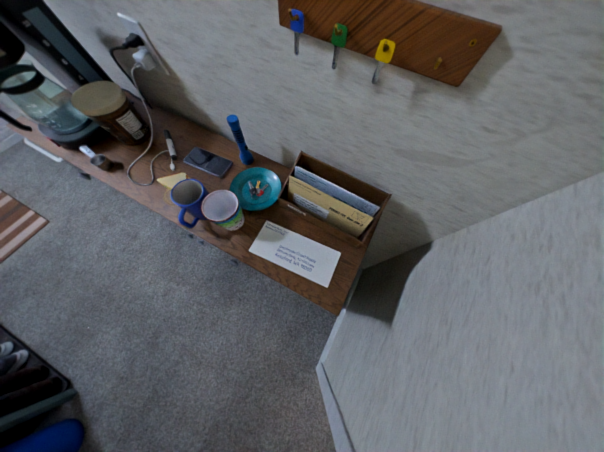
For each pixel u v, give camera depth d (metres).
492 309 0.315
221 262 1.288
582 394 0.189
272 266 0.488
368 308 0.822
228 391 1.028
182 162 0.598
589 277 0.225
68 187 1.450
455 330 0.361
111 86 0.522
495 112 0.266
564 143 0.259
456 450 0.265
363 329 0.763
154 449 0.930
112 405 0.985
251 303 1.200
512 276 0.310
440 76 0.252
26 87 0.468
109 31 0.507
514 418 0.226
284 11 0.275
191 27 0.382
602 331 0.196
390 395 0.439
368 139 0.401
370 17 0.238
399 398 0.409
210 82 0.485
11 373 0.918
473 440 0.253
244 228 0.524
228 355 1.090
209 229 0.518
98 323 1.120
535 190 0.327
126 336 1.102
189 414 0.985
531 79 0.225
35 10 0.410
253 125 0.546
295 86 0.380
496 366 0.270
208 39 0.386
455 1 0.205
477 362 0.296
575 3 0.175
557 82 0.218
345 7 0.241
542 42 0.201
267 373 1.066
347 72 0.314
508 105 0.254
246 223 0.530
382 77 0.296
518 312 0.277
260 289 1.234
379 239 0.764
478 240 0.418
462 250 0.450
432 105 0.295
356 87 0.327
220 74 0.447
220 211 0.508
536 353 0.236
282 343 1.125
